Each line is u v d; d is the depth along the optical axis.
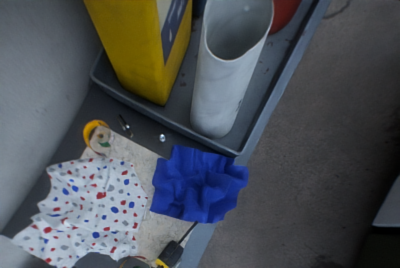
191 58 0.416
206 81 0.265
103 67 0.391
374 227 1.033
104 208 0.365
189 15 0.364
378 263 0.959
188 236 0.380
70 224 0.345
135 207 0.384
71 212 0.364
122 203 0.384
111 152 0.399
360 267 1.017
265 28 0.250
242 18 0.271
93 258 0.377
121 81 0.381
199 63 0.271
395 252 0.925
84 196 0.377
